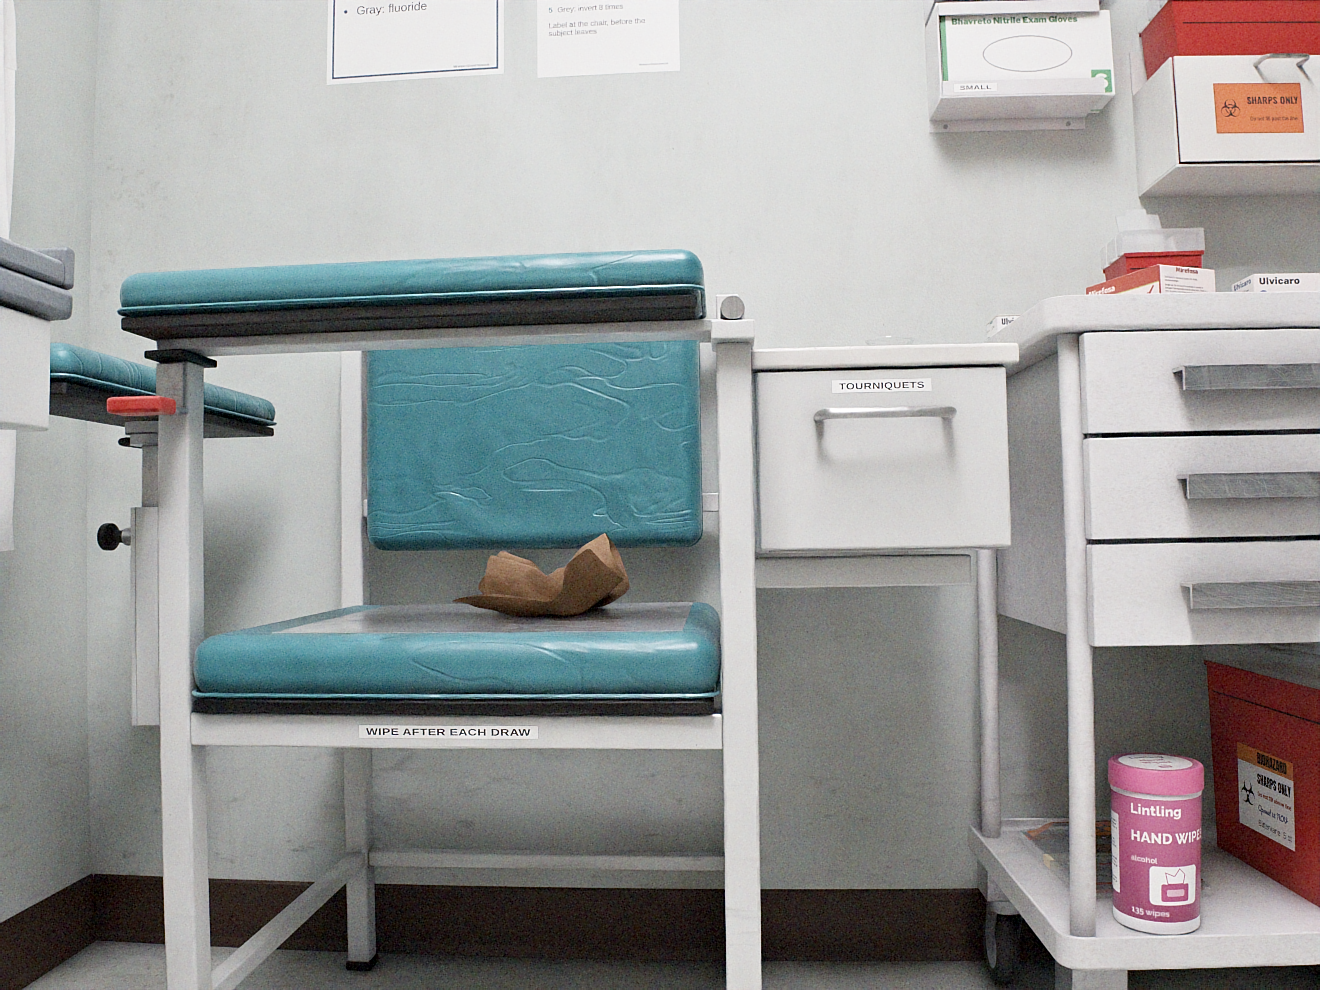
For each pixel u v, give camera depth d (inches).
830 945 56.70
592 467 53.28
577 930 57.80
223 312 36.19
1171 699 56.03
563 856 55.44
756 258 58.66
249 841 59.62
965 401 37.50
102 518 61.02
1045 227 57.50
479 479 53.70
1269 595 37.17
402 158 60.44
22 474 55.24
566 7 60.02
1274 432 48.91
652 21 59.60
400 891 58.69
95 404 40.44
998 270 57.61
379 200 60.45
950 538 37.36
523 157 59.89
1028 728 56.56
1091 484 38.82
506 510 53.53
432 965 56.57
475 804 58.70
